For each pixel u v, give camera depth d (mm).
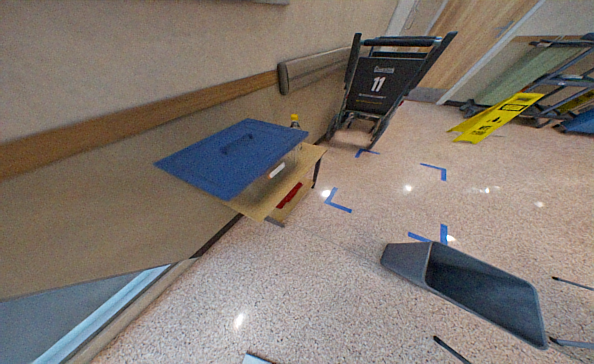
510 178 1241
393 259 718
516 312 462
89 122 261
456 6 1572
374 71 925
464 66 1926
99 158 298
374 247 878
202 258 856
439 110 2248
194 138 439
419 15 1720
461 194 1136
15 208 249
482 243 880
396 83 935
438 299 706
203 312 691
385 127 1234
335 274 786
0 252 261
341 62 924
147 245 512
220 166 329
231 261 841
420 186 1201
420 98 2456
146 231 479
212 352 605
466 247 867
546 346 385
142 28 255
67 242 330
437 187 1189
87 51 225
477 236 910
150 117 326
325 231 953
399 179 1260
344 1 664
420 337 621
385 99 1059
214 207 712
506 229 937
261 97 569
